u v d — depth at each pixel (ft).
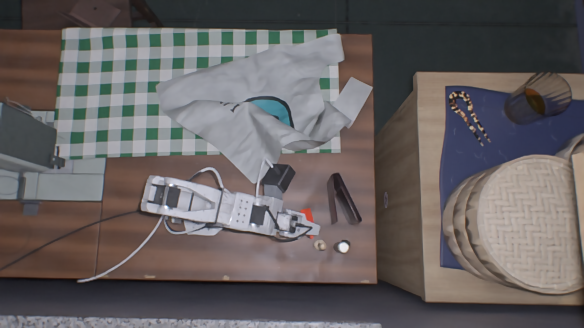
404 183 3.206
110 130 2.859
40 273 2.695
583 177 1.275
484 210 2.140
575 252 2.070
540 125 2.703
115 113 2.881
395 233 3.453
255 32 2.965
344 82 2.909
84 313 2.221
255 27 5.685
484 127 2.704
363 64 2.932
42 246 2.712
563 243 2.066
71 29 2.983
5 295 2.836
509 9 5.697
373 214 2.743
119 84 2.919
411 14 5.697
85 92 2.911
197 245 2.718
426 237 2.584
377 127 5.416
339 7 5.726
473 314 2.422
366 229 2.726
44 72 2.944
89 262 2.705
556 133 2.693
